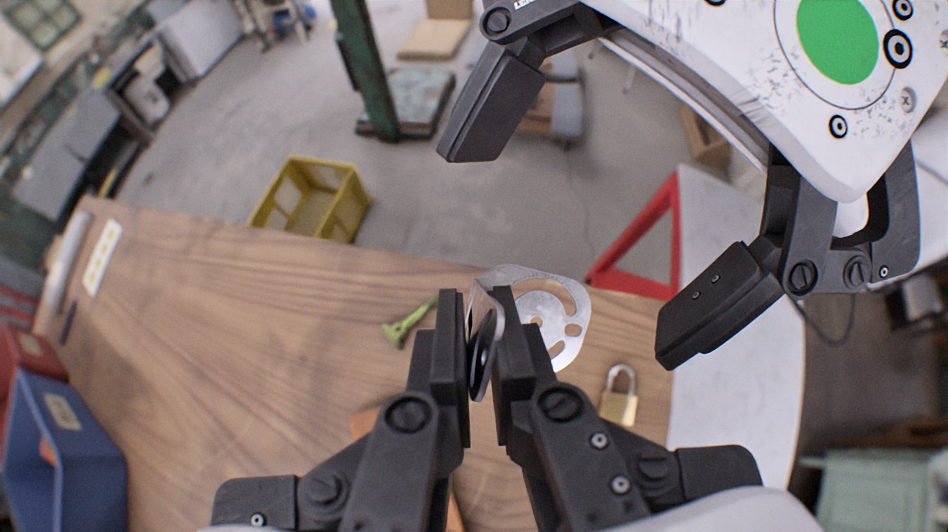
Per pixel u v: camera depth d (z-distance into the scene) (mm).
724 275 68
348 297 341
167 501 216
